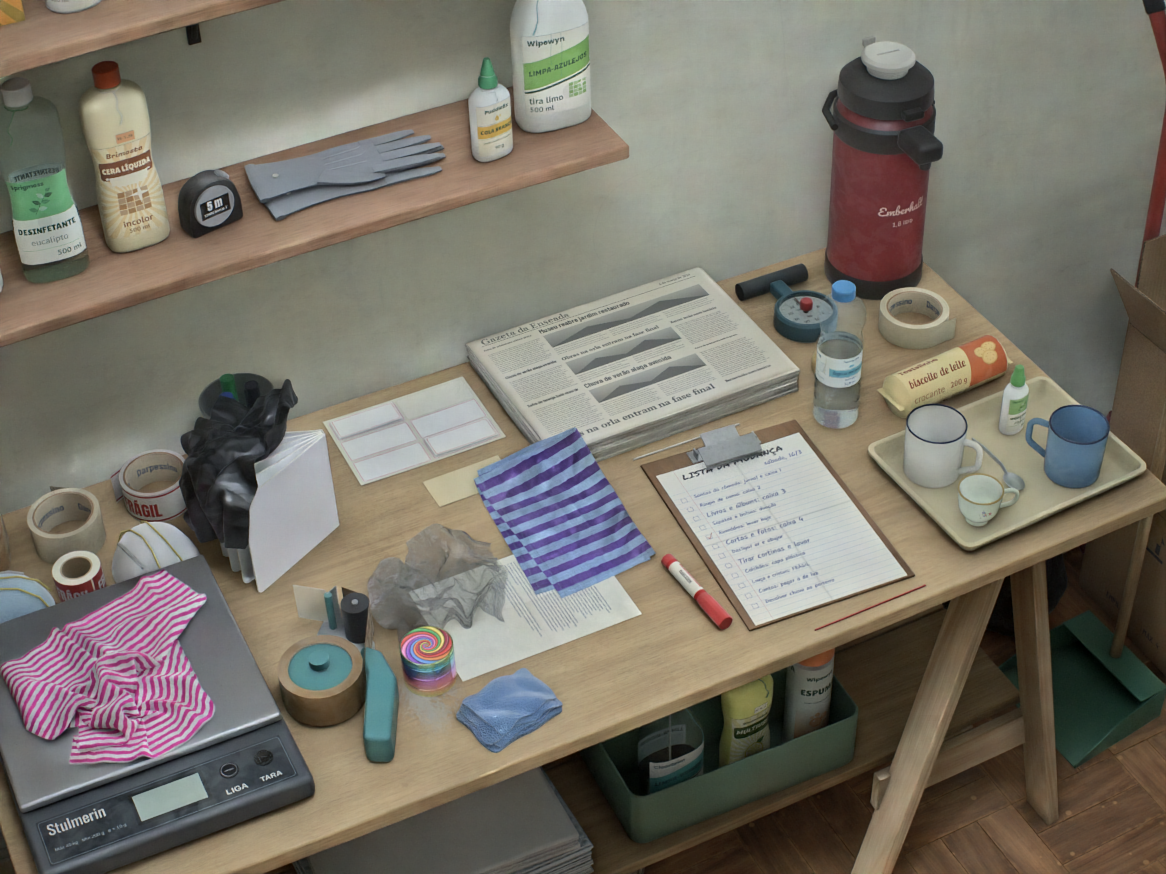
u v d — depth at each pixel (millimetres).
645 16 2513
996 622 3225
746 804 2668
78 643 2185
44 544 2360
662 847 2614
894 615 2292
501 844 2510
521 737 2149
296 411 2636
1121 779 3008
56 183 2091
